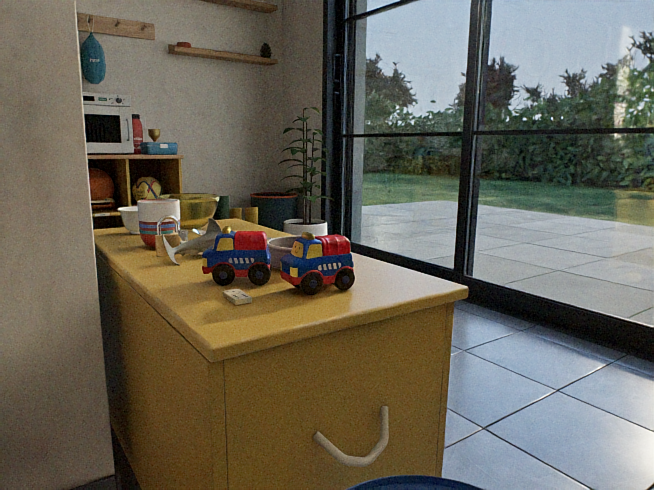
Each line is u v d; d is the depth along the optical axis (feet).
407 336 2.278
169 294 2.221
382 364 2.212
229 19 9.894
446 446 3.601
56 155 2.437
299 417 1.981
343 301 2.157
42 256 2.478
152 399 2.445
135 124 8.569
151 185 8.693
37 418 2.593
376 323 2.145
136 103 9.142
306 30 9.860
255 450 1.880
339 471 2.170
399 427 2.359
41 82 2.345
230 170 10.478
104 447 2.833
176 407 2.092
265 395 1.863
